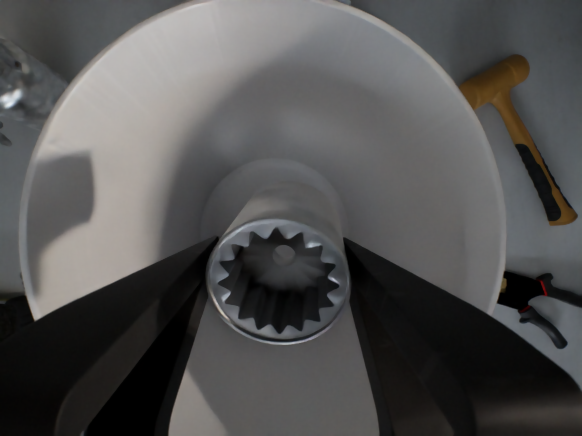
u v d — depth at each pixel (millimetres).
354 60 221
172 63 212
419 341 61
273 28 206
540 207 570
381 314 80
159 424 77
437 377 55
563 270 573
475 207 209
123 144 238
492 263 192
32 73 400
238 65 244
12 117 424
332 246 90
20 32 510
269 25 203
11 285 509
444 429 78
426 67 188
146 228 317
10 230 509
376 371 86
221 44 214
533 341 569
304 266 117
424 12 556
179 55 208
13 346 53
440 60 557
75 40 516
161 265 88
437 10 557
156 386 80
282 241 114
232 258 95
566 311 573
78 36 516
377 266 91
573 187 575
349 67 231
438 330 62
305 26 202
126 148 244
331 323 100
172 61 210
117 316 63
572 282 574
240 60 238
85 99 182
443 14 558
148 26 174
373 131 293
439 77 187
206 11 182
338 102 286
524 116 568
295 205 100
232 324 102
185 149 333
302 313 112
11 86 385
